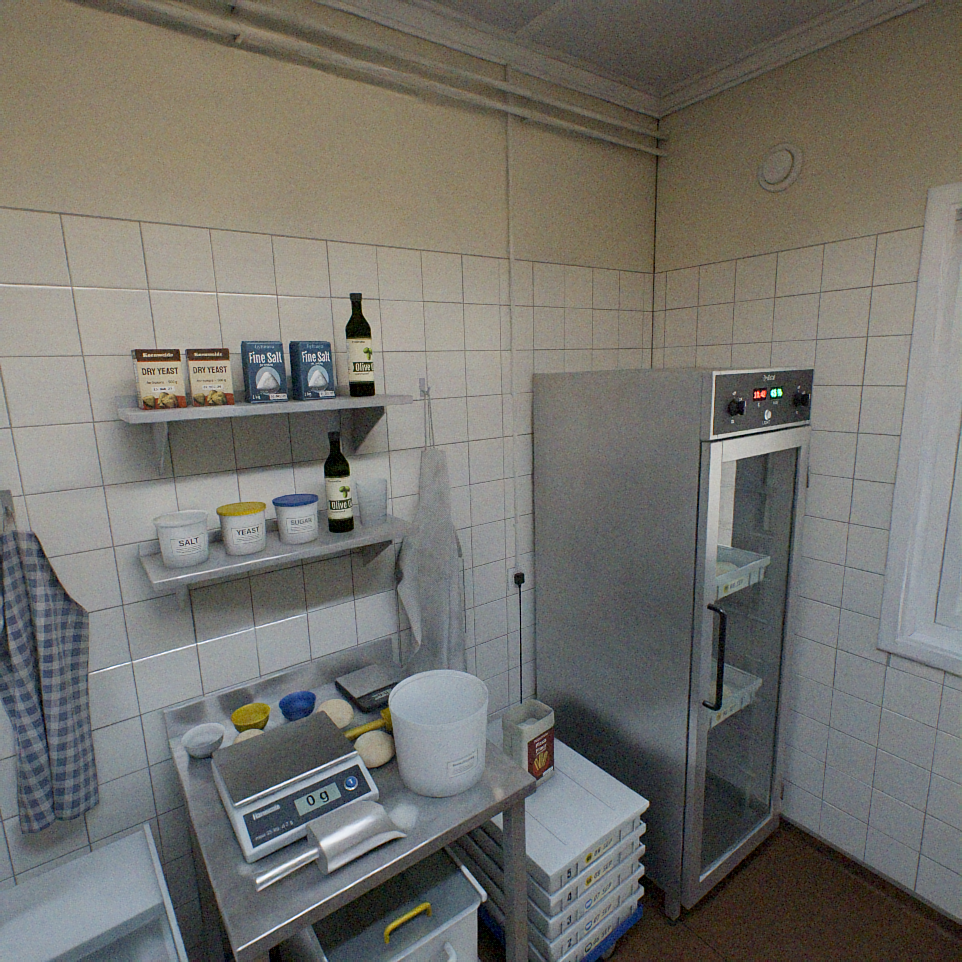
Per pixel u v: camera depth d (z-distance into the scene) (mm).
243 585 1590
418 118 1700
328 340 1632
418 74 1681
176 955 1139
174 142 1356
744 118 2015
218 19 1322
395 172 1682
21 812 1306
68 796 1319
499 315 1965
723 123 2077
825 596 2014
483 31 1741
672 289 2332
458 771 1272
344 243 1620
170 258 1381
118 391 1357
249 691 1621
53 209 1245
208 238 1421
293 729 1411
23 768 1284
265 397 1398
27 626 1304
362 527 1617
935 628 1836
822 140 1831
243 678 1626
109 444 1361
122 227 1317
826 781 2102
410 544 1819
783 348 2012
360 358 1535
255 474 1567
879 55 1682
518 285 1994
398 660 1923
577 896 1589
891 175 1699
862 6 1665
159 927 1368
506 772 1352
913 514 1760
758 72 1943
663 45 1877
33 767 1285
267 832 1147
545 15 1683
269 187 1490
